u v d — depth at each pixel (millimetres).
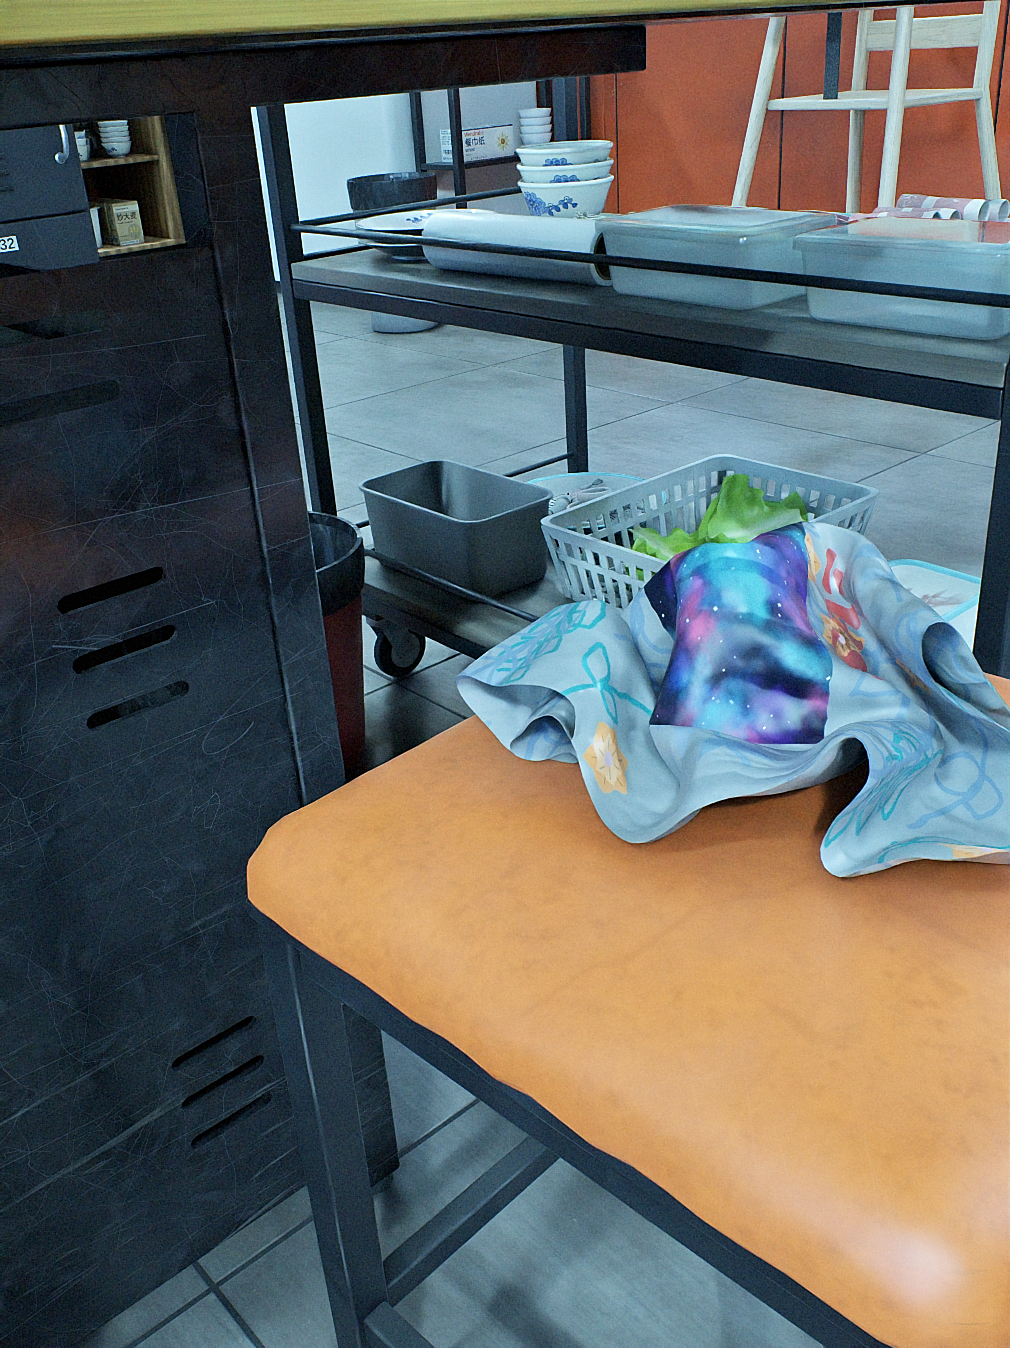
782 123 3241
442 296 1145
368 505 1431
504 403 2724
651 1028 369
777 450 2303
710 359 932
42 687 575
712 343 927
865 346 830
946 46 2660
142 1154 704
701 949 392
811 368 867
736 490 1313
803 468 2201
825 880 412
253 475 612
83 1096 664
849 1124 331
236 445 604
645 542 1284
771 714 455
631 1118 358
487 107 3665
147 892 650
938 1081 342
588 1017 377
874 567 463
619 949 398
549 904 420
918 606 425
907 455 2230
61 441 545
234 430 601
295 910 459
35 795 590
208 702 639
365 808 484
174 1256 746
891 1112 334
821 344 855
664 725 450
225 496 609
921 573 1330
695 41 3350
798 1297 335
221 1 320
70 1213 682
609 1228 821
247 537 624
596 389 2785
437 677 1555
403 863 450
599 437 2448
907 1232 307
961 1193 311
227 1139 745
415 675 1564
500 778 489
